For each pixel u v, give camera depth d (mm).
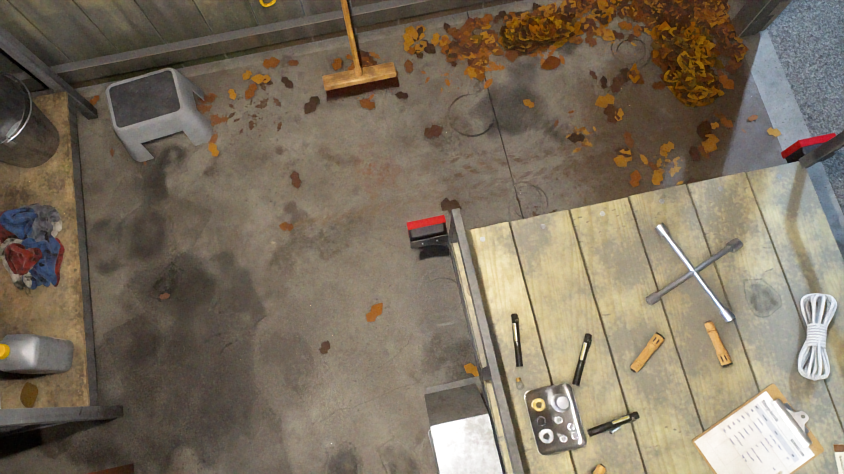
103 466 2285
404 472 2261
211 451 2292
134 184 2572
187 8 2331
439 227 1990
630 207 2001
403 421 2308
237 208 2537
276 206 2536
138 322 2421
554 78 2665
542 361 1879
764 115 2603
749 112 2608
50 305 2196
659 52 2669
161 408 2335
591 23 2726
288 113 2644
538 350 1888
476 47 2704
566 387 1853
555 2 2757
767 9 2510
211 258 2483
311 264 2470
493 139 2597
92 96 2681
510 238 1981
